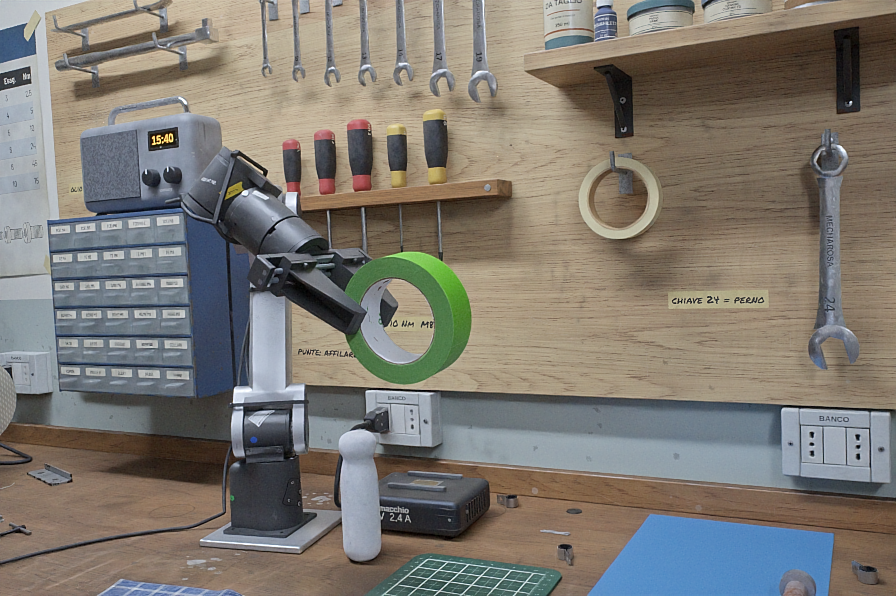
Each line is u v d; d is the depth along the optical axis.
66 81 1.527
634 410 1.096
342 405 1.320
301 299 0.731
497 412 1.191
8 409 1.370
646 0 0.920
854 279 0.936
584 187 1.033
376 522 0.928
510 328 1.141
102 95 1.485
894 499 0.948
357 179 1.197
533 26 1.094
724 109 0.989
